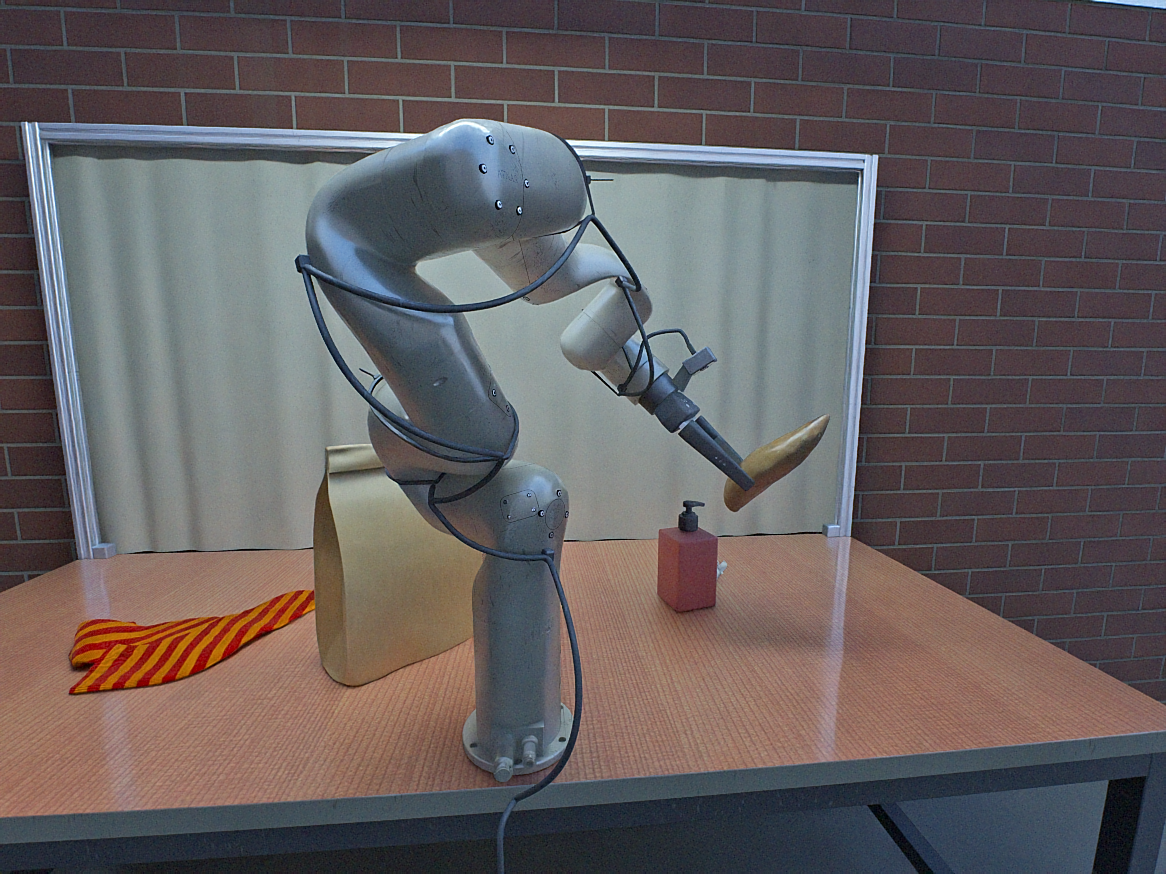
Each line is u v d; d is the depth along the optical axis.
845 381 1.240
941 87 1.215
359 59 1.094
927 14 1.189
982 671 0.705
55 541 1.173
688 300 1.200
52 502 1.161
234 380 1.127
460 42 1.108
